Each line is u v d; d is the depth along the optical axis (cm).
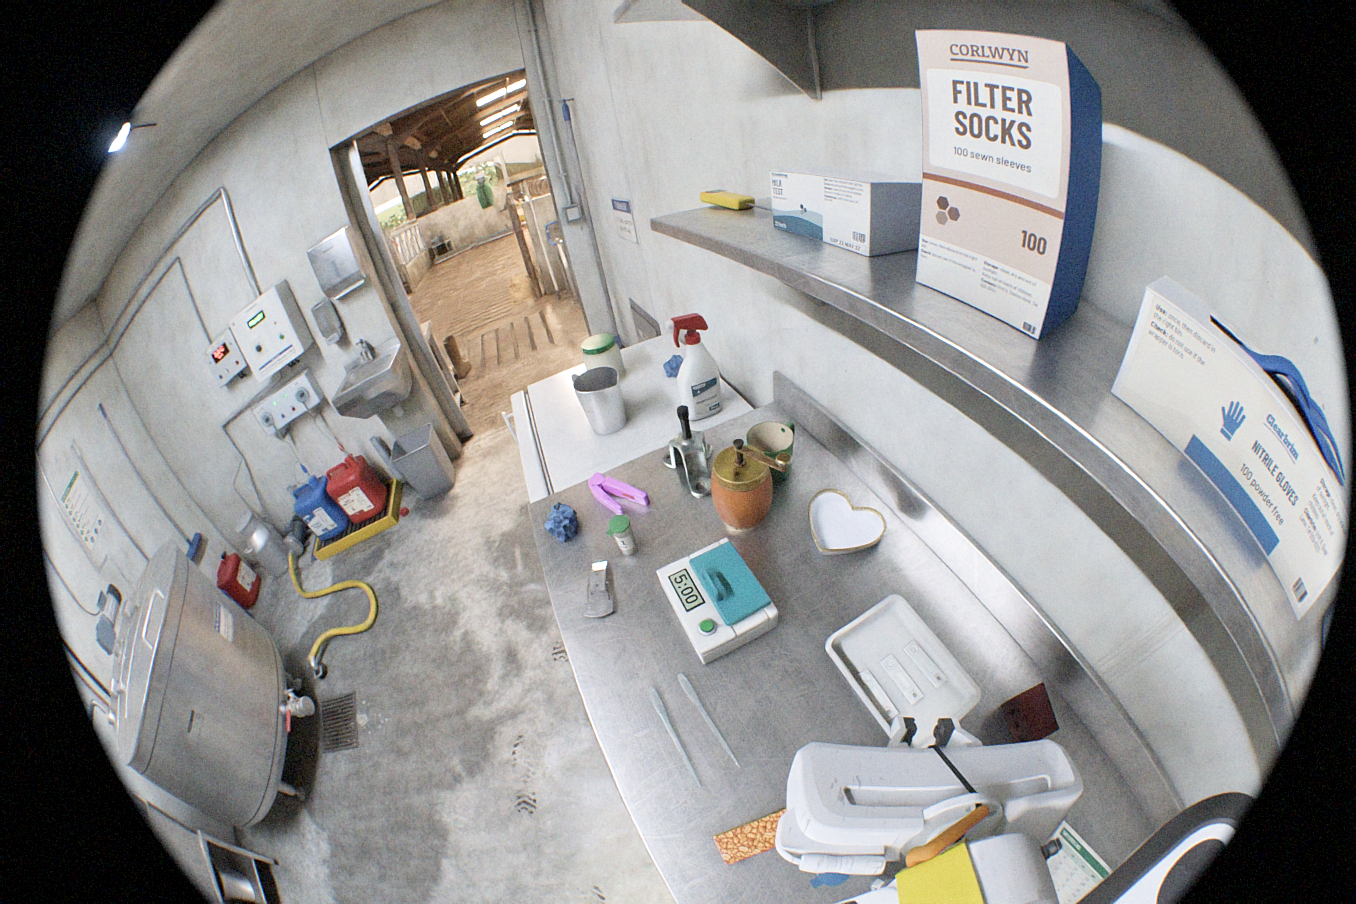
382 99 105.7
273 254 117.8
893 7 22.3
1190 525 8.4
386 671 138.4
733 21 30.9
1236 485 7.1
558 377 126.9
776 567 63.1
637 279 159.9
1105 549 29.7
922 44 14.2
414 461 201.5
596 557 68.9
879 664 48.3
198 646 57.2
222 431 140.7
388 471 225.9
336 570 184.9
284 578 181.7
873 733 41.8
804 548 64.8
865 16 26.1
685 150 80.2
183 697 37.5
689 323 85.4
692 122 71.5
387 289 181.2
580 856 86.6
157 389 90.5
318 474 198.2
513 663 142.7
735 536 68.6
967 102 14.9
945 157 19.0
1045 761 14.5
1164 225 13.0
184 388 108.6
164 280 67.4
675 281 122.8
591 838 91.8
